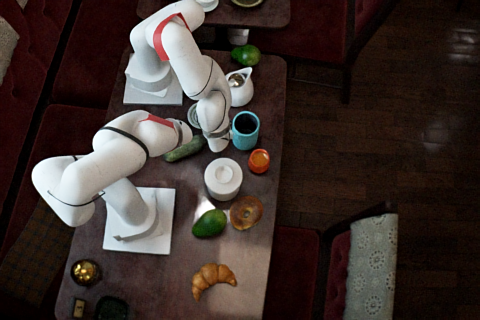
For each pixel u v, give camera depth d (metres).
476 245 1.549
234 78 1.436
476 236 1.570
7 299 1.451
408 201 1.744
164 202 1.336
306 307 1.288
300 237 1.417
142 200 1.165
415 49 2.147
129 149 0.956
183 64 1.100
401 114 1.975
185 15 1.171
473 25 2.144
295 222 1.815
